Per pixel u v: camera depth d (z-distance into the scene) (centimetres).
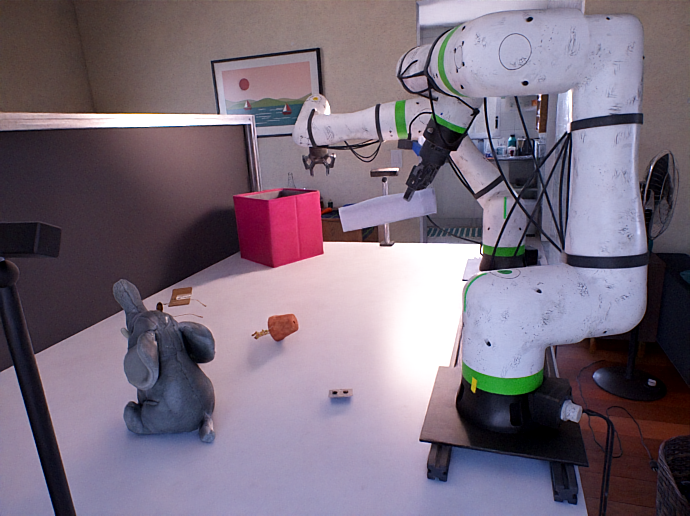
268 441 84.5
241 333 131.0
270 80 330.9
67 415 96.6
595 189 75.2
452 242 552.3
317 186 343.6
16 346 44.1
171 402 84.2
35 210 124.9
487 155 606.2
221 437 86.4
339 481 73.9
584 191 76.6
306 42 317.7
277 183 352.8
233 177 216.0
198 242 192.4
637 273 74.8
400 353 113.8
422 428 79.6
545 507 66.5
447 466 72.5
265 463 78.9
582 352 280.3
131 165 156.6
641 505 169.6
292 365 111.3
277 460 79.5
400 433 84.4
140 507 71.2
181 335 89.0
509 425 76.7
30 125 118.8
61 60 355.3
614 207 74.0
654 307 257.1
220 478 76.1
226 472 77.4
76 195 136.8
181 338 88.8
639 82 72.0
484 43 67.9
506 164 591.1
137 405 89.0
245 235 202.2
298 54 319.8
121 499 73.0
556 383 77.9
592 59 70.7
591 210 75.7
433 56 84.7
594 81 72.6
